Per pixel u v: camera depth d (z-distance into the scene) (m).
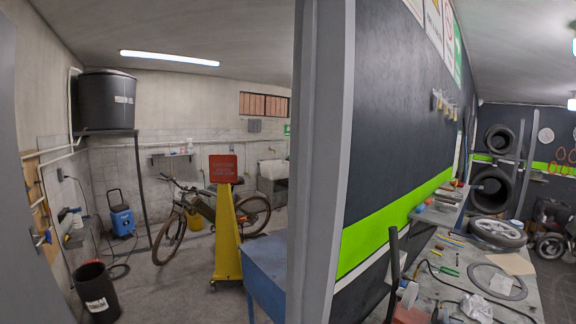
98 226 2.186
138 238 2.371
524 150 2.615
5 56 0.405
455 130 1.251
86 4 0.826
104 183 2.268
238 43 1.835
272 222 3.278
